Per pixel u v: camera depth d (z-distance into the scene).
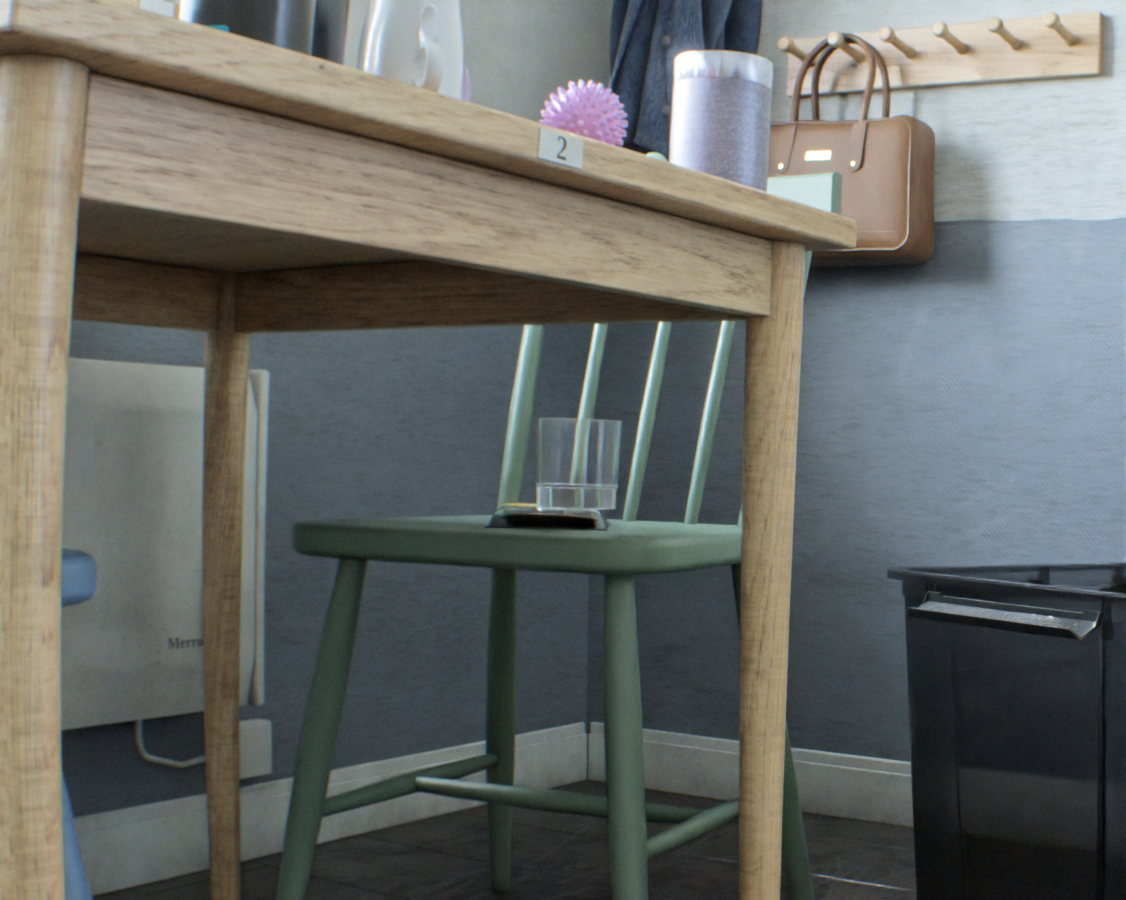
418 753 2.187
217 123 0.798
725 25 2.402
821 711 2.373
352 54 2.004
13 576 0.693
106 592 1.601
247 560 1.784
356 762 2.081
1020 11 2.229
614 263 1.128
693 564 1.446
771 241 1.320
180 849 1.794
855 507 2.344
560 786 2.471
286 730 1.965
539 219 1.050
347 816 2.052
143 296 1.507
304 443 1.977
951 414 2.281
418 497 2.176
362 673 2.088
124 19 0.695
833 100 2.350
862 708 2.345
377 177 0.910
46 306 0.696
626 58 2.293
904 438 2.311
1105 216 2.184
